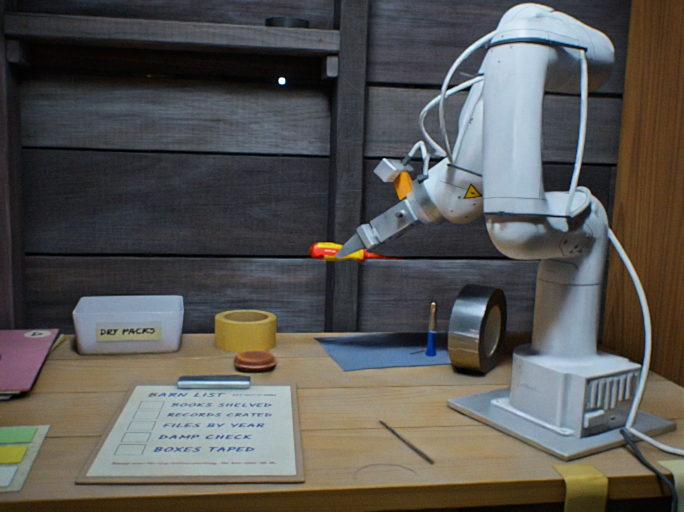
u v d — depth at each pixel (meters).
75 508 0.699
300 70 1.386
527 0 1.434
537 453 0.839
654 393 1.065
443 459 0.815
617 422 0.896
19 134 1.307
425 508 0.757
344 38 1.293
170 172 1.376
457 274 1.495
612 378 0.878
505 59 0.817
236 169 1.395
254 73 1.374
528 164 0.811
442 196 1.007
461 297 1.113
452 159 0.970
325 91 1.398
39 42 1.283
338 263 1.354
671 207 1.230
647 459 0.832
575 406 0.864
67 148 1.366
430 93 1.430
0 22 1.200
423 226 1.470
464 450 0.842
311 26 1.377
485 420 0.922
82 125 1.338
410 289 1.484
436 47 1.420
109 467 0.755
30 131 1.325
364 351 1.234
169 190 1.380
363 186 1.438
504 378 1.114
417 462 0.805
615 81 1.487
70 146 1.340
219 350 1.214
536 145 0.810
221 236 1.409
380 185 1.443
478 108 0.964
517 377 0.932
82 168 1.350
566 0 1.446
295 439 0.847
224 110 1.374
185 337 1.287
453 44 1.424
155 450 0.801
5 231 1.251
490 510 0.820
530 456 0.830
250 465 0.772
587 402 0.860
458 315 1.098
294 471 0.761
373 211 1.449
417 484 0.753
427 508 0.758
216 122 1.375
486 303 1.091
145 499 0.709
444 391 1.045
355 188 1.338
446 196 1.001
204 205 1.395
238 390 1.005
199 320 1.427
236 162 1.393
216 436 0.845
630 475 0.790
